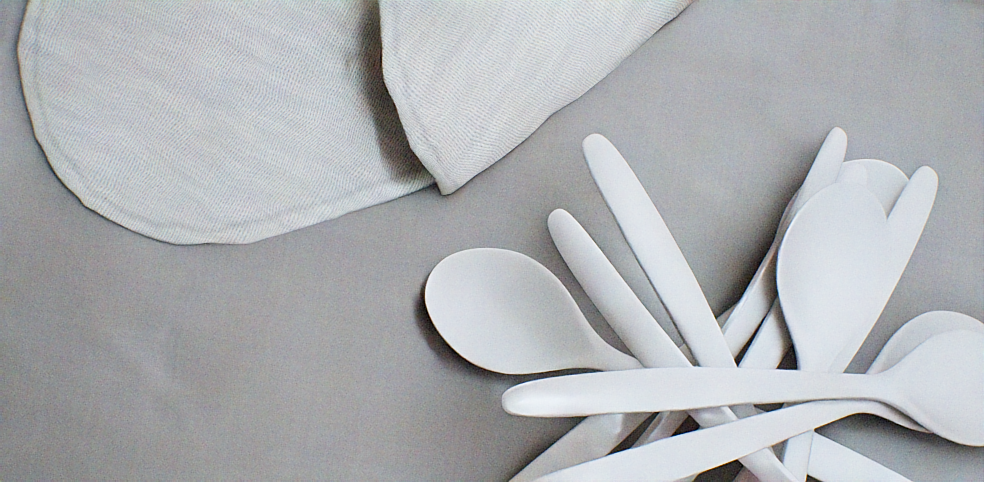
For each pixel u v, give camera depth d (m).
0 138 0.609
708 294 0.604
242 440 0.600
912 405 0.579
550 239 0.606
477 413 0.601
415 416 0.601
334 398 0.601
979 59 0.610
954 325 0.596
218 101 0.607
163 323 0.603
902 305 0.603
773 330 0.582
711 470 0.599
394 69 0.586
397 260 0.605
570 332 0.595
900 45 0.611
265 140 0.606
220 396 0.601
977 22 0.612
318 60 0.608
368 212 0.607
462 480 0.599
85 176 0.606
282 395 0.601
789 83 0.610
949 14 0.612
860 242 0.582
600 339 0.593
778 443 0.582
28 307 0.604
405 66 0.586
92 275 0.605
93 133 0.607
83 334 0.603
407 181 0.604
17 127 0.609
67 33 0.609
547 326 0.598
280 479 0.599
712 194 0.607
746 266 0.605
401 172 0.604
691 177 0.607
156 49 0.609
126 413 0.601
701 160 0.608
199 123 0.607
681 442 0.552
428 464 0.599
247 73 0.608
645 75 0.610
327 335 0.603
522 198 0.607
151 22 0.610
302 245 0.606
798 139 0.608
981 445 0.584
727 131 0.609
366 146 0.606
